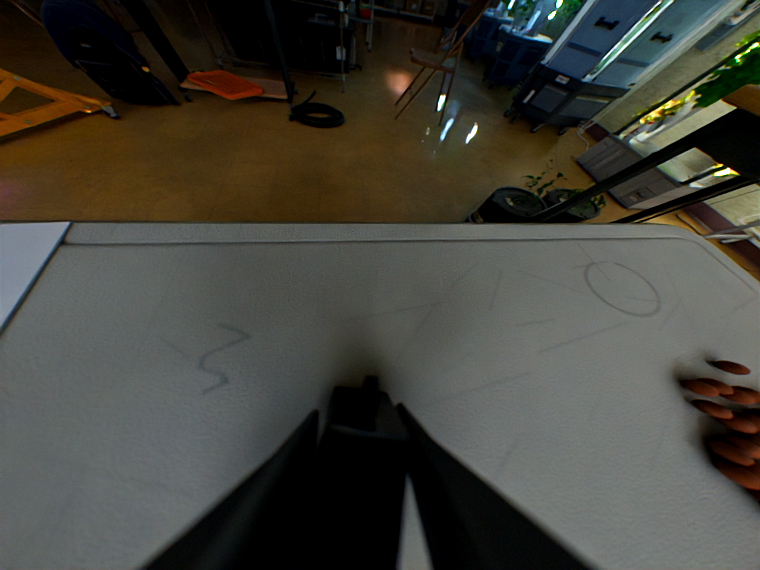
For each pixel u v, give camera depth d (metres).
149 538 0.060
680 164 1.371
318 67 1.715
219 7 1.345
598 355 0.109
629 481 0.082
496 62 2.297
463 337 0.104
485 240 0.144
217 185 1.065
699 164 1.490
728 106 1.368
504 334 0.108
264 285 0.105
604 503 0.077
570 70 1.511
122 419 0.072
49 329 0.083
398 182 1.281
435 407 0.086
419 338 0.101
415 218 1.130
